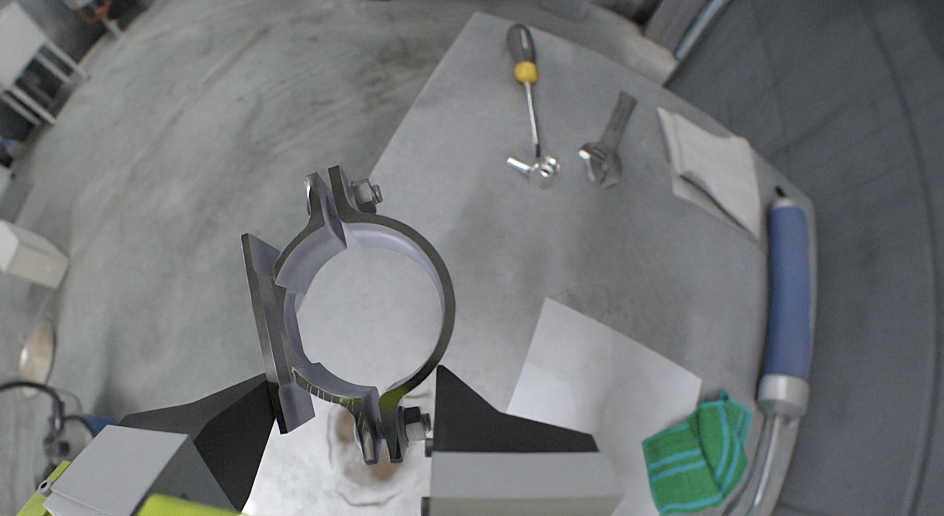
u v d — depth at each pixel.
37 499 0.074
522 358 0.284
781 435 0.229
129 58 1.531
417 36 1.211
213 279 1.263
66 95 1.636
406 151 0.308
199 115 1.348
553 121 0.287
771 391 0.208
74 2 1.118
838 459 0.158
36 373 1.415
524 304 0.285
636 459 0.262
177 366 1.266
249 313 1.231
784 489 0.221
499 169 0.294
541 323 0.282
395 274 0.303
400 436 0.116
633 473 0.261
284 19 1.336
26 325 1.458
